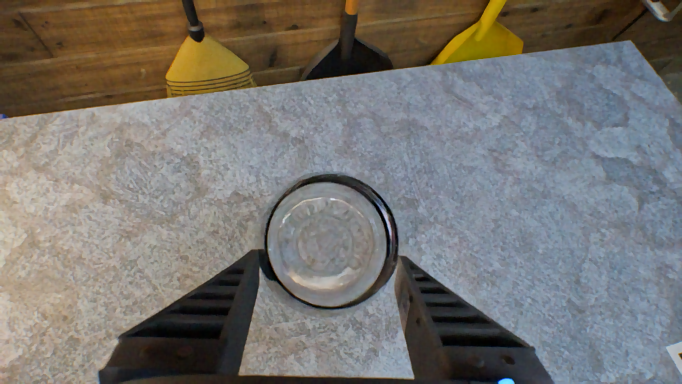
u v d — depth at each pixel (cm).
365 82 64.7
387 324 47.3
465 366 11.8
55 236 48.0
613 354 48.4
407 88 65.1
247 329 15.9
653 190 60.6
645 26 146.7
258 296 47.2
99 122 56.0
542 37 134.9
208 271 48.0
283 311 46.7
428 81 66.3
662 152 64.4
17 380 40.8
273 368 43.8
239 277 15.8
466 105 64.7
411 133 60.9
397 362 45.4
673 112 68.9
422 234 53.2
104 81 99.8
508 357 12.2
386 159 58.2
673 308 52.0
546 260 53.3
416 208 54.9
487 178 58.5
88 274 46.4
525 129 63.6
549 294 51.1
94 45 89.6
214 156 55.4
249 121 58.8
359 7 100.8
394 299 48.7
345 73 116.3
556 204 57.6
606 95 69.1
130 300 45.5
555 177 59.8
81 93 101.2
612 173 61.3
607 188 59.9
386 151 58.8
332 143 58.5
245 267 16.6
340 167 56.7
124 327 44.2
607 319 50.4
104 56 93.0
